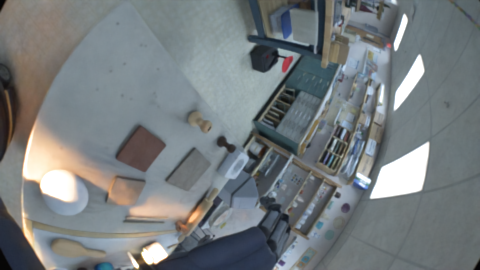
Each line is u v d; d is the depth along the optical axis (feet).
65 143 0.481
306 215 6.604
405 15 5.233
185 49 3.441
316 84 8.008
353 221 5.594
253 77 6.460
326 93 7.525
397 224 2.451
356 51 10.907
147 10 2.144
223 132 1.791
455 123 1.244
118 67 0.629
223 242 0.301
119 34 0.535
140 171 1.062
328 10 2.281
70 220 0.530
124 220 1.055
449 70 1.444
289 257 6.233
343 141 7.298
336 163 7.472
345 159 7.180
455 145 1.144
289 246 6.133
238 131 7.647
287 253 6.094
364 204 5.595
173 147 1.270
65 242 0.421
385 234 2.721
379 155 6.745
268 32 4.413
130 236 1.180
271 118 8.066
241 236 0.324
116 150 0.822
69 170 0.528
